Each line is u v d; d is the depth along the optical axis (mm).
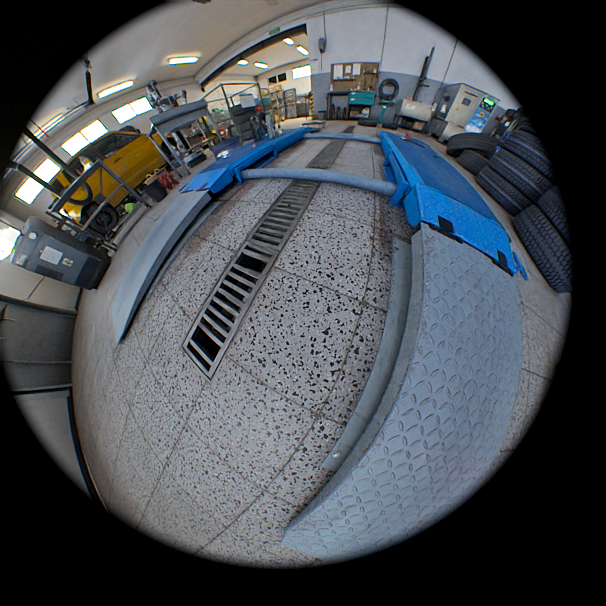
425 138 1129
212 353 358
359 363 205
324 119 2550
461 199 181
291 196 498
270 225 438
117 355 306
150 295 414
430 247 188
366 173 512
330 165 605
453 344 111
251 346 265
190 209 490
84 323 528
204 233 504
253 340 271
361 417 149
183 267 436
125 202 2536
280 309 293
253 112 1473
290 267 339
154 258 422
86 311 612
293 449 140
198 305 342
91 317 518
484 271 119
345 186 474
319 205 436
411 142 475
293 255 355
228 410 199
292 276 326
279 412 187
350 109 2084
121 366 278
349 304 265
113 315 392
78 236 1382
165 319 343
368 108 1786
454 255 162
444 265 165
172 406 206
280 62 2257
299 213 434
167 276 438
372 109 1804
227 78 2557
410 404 102
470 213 160
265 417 185
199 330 335
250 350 261
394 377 149
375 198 409
